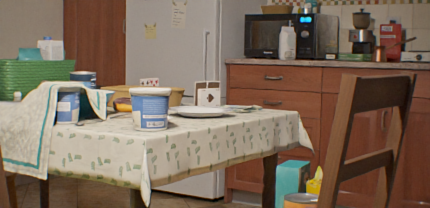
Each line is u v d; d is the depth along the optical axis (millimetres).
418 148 3173
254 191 3729
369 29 3848
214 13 3688
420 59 3349
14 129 1593
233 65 3747
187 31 3803
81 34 4423
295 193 1582
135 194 1453
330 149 1319
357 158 1436
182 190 3910
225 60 3741
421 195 3180
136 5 4009
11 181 2488
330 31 3791
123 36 4207
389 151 1582
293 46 3566
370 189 3335
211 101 2126
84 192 4090
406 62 3409
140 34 4007
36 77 2252
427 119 3139
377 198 1635
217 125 1627
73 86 1569
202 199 3954
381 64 3218
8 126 1598
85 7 4383
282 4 4164
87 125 1572
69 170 1493
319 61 3409
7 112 1731
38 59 2302
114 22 4244
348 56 3472
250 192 3825
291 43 3553
